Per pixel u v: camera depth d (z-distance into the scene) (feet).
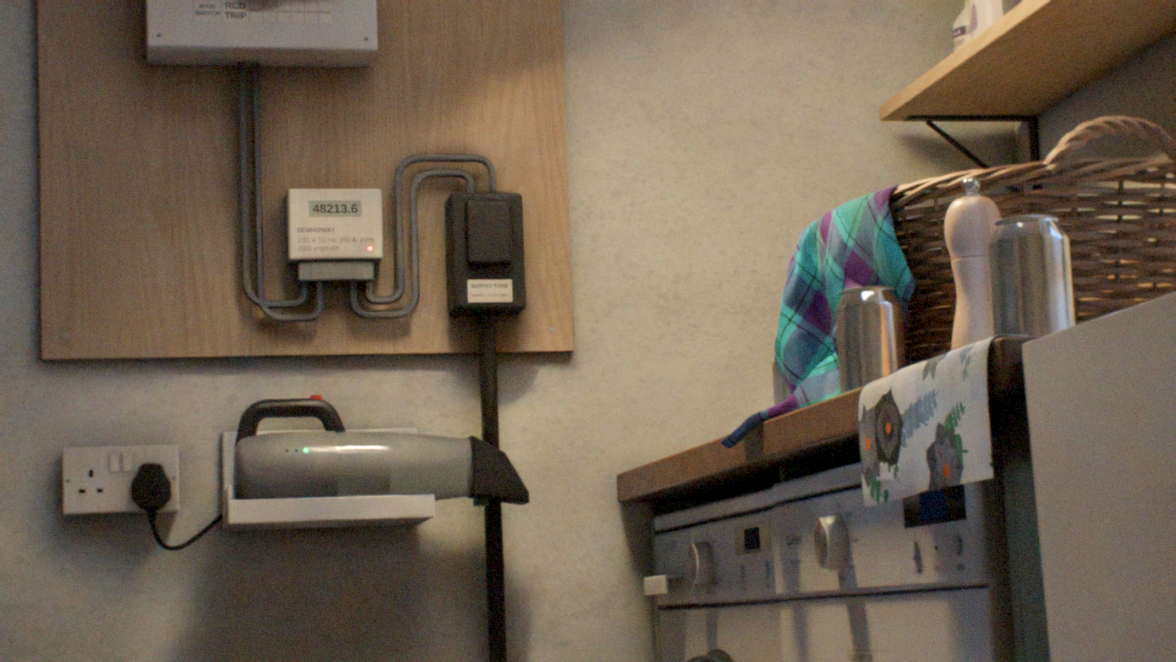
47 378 9.748
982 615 6.003
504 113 10.259
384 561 9.914
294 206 9.845
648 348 10.290
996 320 6.108
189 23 9.715
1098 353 5.053
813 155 10.584
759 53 10.606
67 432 9.731
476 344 10.076
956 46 10.355
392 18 10.221
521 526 10.055
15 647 9.561
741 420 10.326
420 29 10.239
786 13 10.662
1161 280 7.182
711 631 9.037
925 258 7.361
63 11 9.935
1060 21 8.881
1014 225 6.093
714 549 8.920
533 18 10.352
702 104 10.514
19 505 9.648
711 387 10.322
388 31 10.209
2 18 9.939
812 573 7.458
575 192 10.332
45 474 9.688
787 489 7.755
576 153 10.360
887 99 10.698
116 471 9.628
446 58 10.243
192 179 9.936
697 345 10.338
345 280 9.882
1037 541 5.758
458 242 9.917
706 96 10.524
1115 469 4.984
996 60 9.458
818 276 7.975
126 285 9.812
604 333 10.260
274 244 9.964
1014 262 6.064
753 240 10.465
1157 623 4.807
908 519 6.518
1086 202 7.101
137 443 9.781
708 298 10.381
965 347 5.830
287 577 9.822
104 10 9.971
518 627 9.986
